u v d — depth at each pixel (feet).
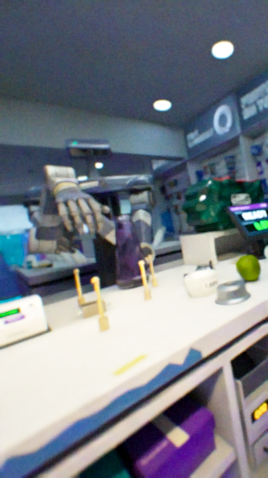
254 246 3.460
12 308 1.733
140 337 1.420
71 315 2.089
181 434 1.359
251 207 3.552
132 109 10.599
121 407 1.003
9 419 0.897
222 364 1.423
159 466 1.204
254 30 7.207
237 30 7.100
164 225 16.215
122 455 1.358
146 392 1.079
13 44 6.333
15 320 1.653
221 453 1.433
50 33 6.187
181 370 1.206
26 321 1.679
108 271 4.145
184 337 1.328
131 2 5.715
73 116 9.646
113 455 1.268
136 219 3.560
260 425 1.784
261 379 1.914
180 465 1.294
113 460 1.240
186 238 3.709
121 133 10.897
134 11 5.959
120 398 1.005
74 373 1.142
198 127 12.246
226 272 2.784
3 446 0.774
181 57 7.847
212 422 1.455
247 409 1.726
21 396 1.028
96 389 0.992
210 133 11.669
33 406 0.949
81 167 17.546
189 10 6.180
